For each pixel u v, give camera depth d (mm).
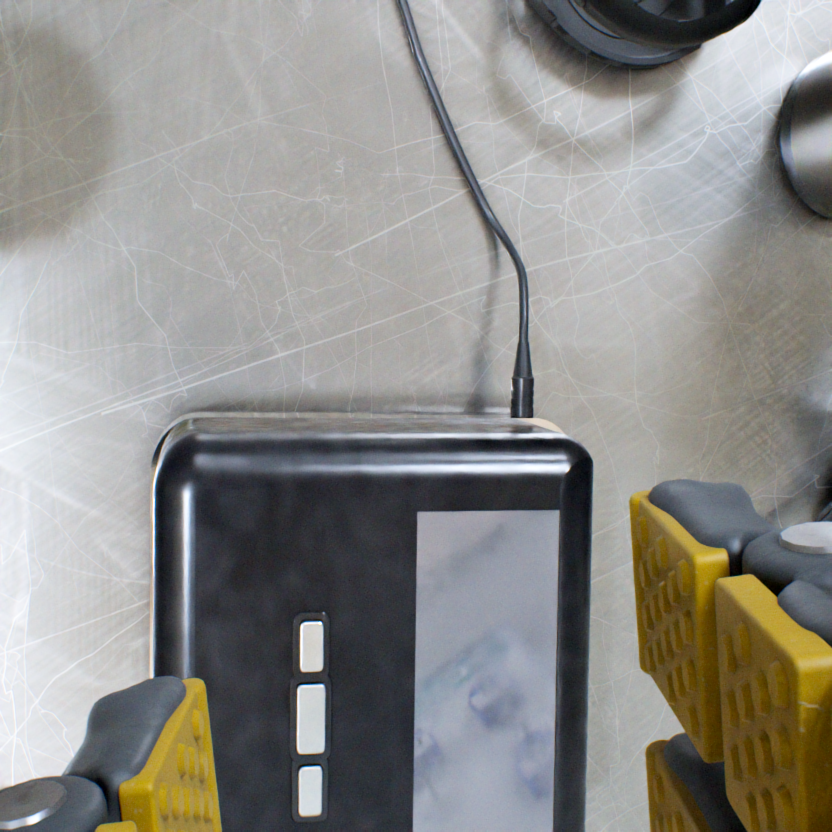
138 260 401
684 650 116
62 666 404
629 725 448
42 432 398
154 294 403
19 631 400
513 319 430
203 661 338
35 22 390
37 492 399
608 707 446
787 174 449
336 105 412
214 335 408
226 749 341
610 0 380
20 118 391
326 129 412
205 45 402
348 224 415
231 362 410
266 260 410
